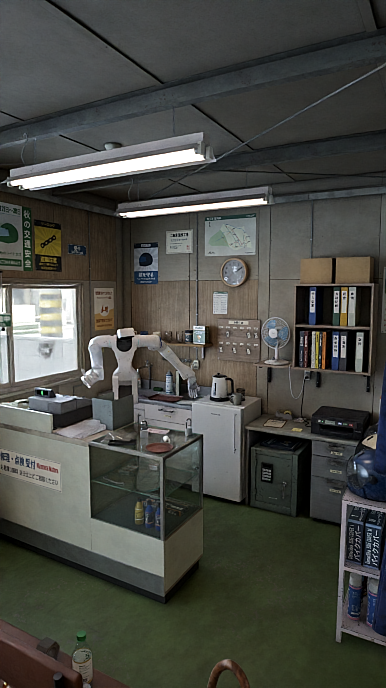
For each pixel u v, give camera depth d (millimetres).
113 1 1454
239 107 2306
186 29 1614
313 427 3554
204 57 1810
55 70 1914
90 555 2838
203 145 1955
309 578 2861
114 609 2576
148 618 2505
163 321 4618
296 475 3615
